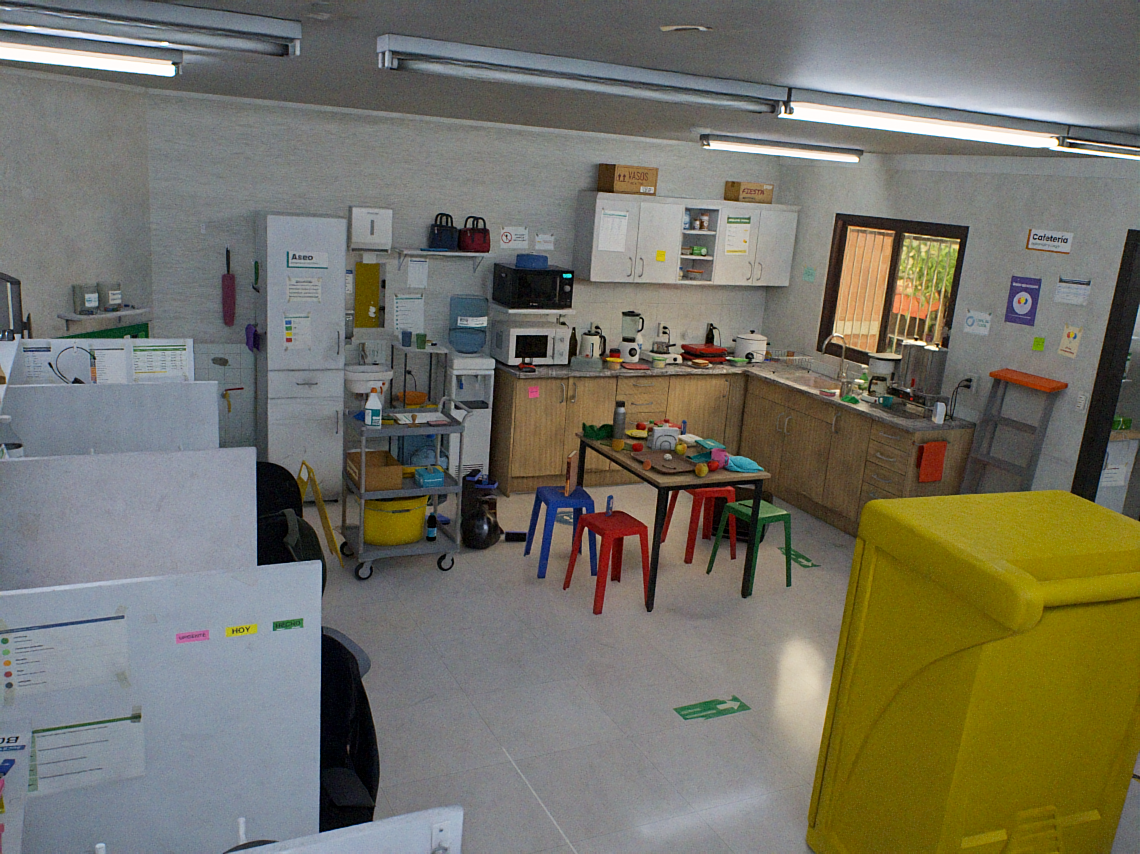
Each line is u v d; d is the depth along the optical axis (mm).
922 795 2970
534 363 6949
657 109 4334
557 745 3983
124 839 1950
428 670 4492
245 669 1964
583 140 7087
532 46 2484
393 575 5491
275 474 4271
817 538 6606
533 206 7057
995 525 2971
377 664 4510
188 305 6234
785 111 3011
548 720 4159
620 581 5650
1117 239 5348
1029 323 5871
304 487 5355
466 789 3656
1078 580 2679
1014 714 2892
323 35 2594
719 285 7914
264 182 6234
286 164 6262
